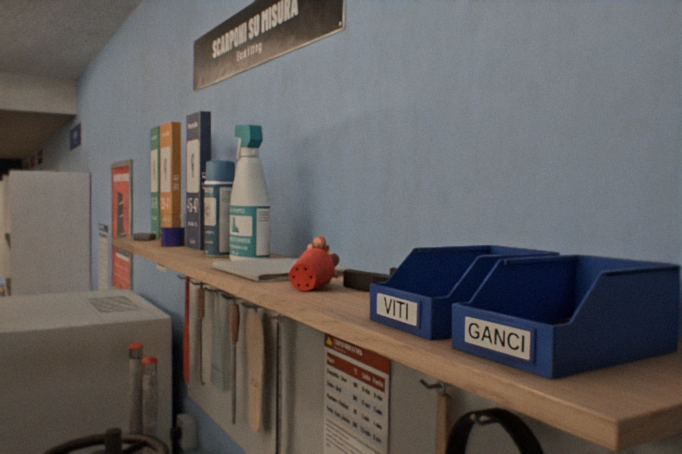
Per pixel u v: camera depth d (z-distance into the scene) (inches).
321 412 45.74
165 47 84.97
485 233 31.31
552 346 17.35
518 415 27.63
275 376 52.91
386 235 39.01
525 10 28.81
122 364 73.75
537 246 28.39
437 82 34.44
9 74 156.53
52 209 141.57
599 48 25.40
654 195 23.41
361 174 41.48
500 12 30.20
